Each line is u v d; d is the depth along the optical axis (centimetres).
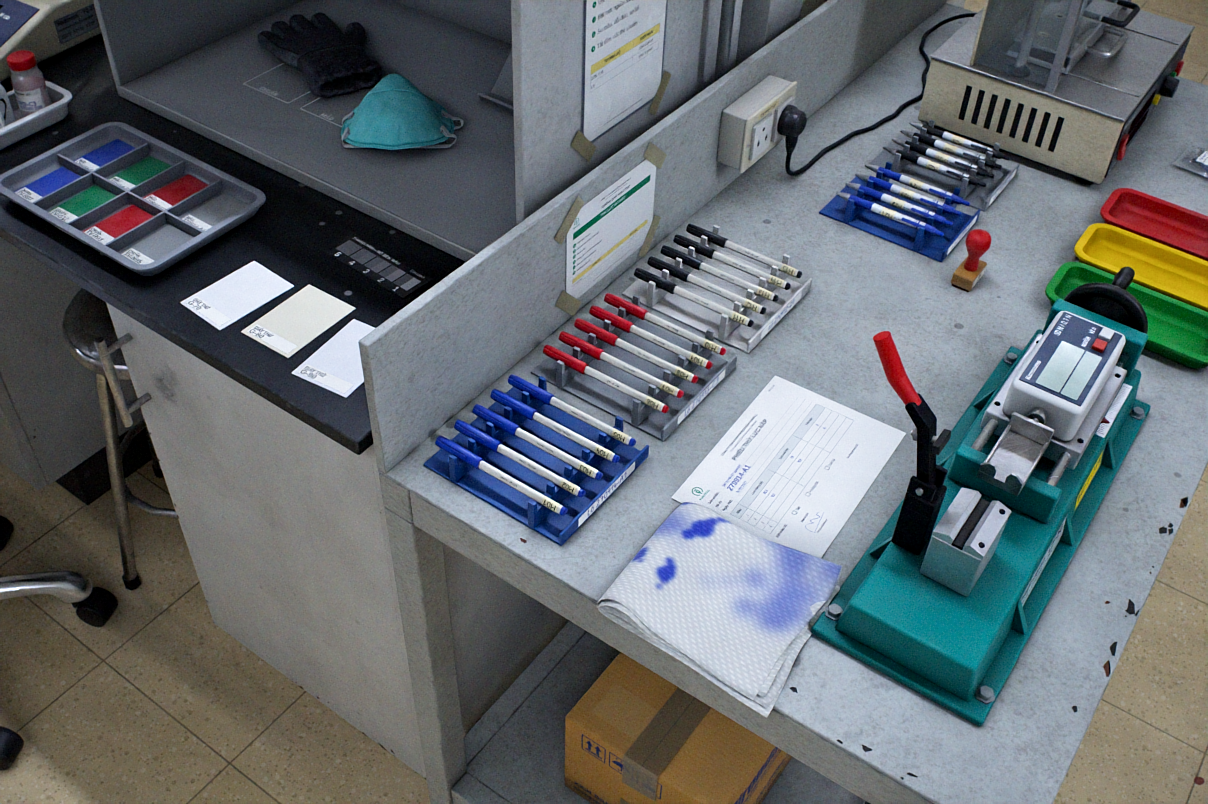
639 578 99.7
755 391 120.2
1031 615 99.3
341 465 121.9
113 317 136.1
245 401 127.2
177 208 135.1
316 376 116.8
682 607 99.2
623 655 145.0
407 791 170.2
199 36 162.1
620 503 108.5
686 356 119.6
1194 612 197.7
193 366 130.2
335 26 163.9
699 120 133.3
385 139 140.2
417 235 133.9
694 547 103.1
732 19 132.5
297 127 147.9
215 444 138.9
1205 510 215.0
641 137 125.3
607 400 118.1
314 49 155.8
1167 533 107.6
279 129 147.5
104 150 145.3
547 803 148.3
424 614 123.1
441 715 137.4
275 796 168.9
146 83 155.4
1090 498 109.3
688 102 131.1
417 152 144.3
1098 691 94.9
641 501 108.8
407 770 172.7
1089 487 110.4
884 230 141.3
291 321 122.9
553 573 102.4
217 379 128.3
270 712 179.0
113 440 176.4
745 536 104.3
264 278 128.1
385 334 100.7
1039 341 108.0
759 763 134.9
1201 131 162.4
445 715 138.4
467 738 154.7
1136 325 115.7
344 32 167.4
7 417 184.9
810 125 159.6
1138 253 138.8
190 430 141.1
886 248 139.1
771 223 142.2
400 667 143.3
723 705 97.6
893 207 145.0
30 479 195.7
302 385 115.9
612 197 123.8
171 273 128.5
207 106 151.3
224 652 186.6
